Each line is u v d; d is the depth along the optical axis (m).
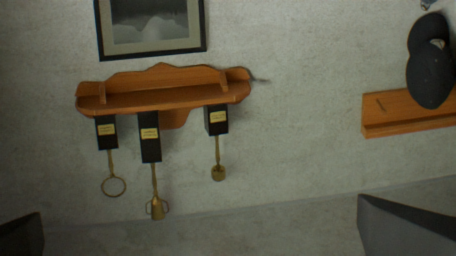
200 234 2.051
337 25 2.033
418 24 2.055
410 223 0.150
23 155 2.009
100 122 1.909
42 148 2.011
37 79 1.945
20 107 1.963
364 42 2.063
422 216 0.154
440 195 2.162
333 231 2.029
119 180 2.081
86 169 2.053
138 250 1.986
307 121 2.115
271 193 2.175
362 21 2.041
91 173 2.060
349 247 1.950
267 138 2.111
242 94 1.939
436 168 2.249
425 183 2.233
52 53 1.929
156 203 2.030
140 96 1.948
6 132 1.979
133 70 1.980
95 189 2.078
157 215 2.039
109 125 1.916
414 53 2.053
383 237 0.166
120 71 1.975
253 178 2.148
